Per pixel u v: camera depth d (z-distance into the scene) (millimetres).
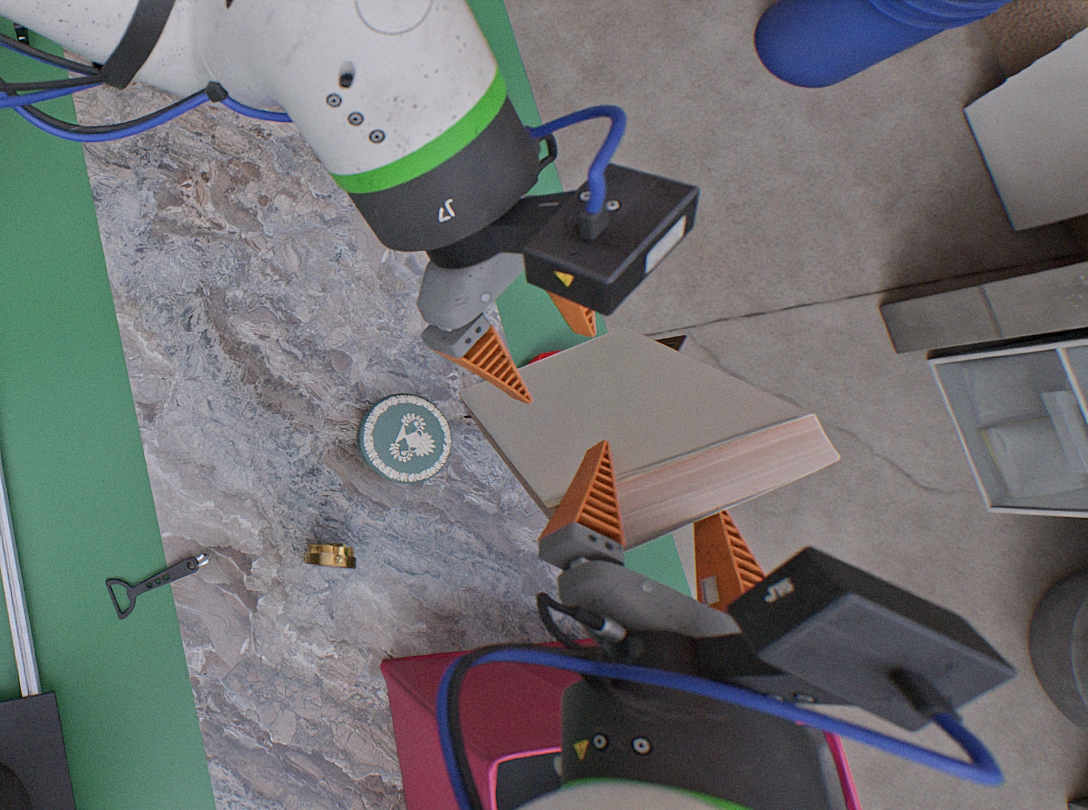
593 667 347
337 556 793
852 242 1714
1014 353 1505
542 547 418
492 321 899
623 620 377
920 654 281
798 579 301
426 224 399
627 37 1810
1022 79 1659
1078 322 1351
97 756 830
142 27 429
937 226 1715
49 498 878
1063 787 1519
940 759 254
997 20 1764
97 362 903
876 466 1631
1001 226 1712
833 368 1668
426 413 836
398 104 354
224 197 933
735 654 334
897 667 286
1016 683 1554
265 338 902
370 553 858
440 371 891
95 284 919
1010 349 1509
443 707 316
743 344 1681
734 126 1766
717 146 1759
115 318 912
